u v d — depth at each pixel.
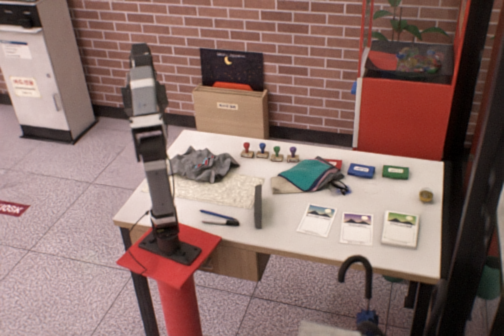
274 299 2.447
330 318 2.345
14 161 3.508
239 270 1.752
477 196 1.479
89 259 2.716
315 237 1.674
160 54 3.515
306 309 2.392
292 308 2.400
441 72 2.162
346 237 1.666
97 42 3.610
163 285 1.626
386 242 1.624
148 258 1.581
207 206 1.826
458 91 2.594
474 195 1.480
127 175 3.320
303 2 3.040
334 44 3.123
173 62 3.519
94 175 3.335
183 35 3.386
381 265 1.563
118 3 3.398
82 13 3.519
